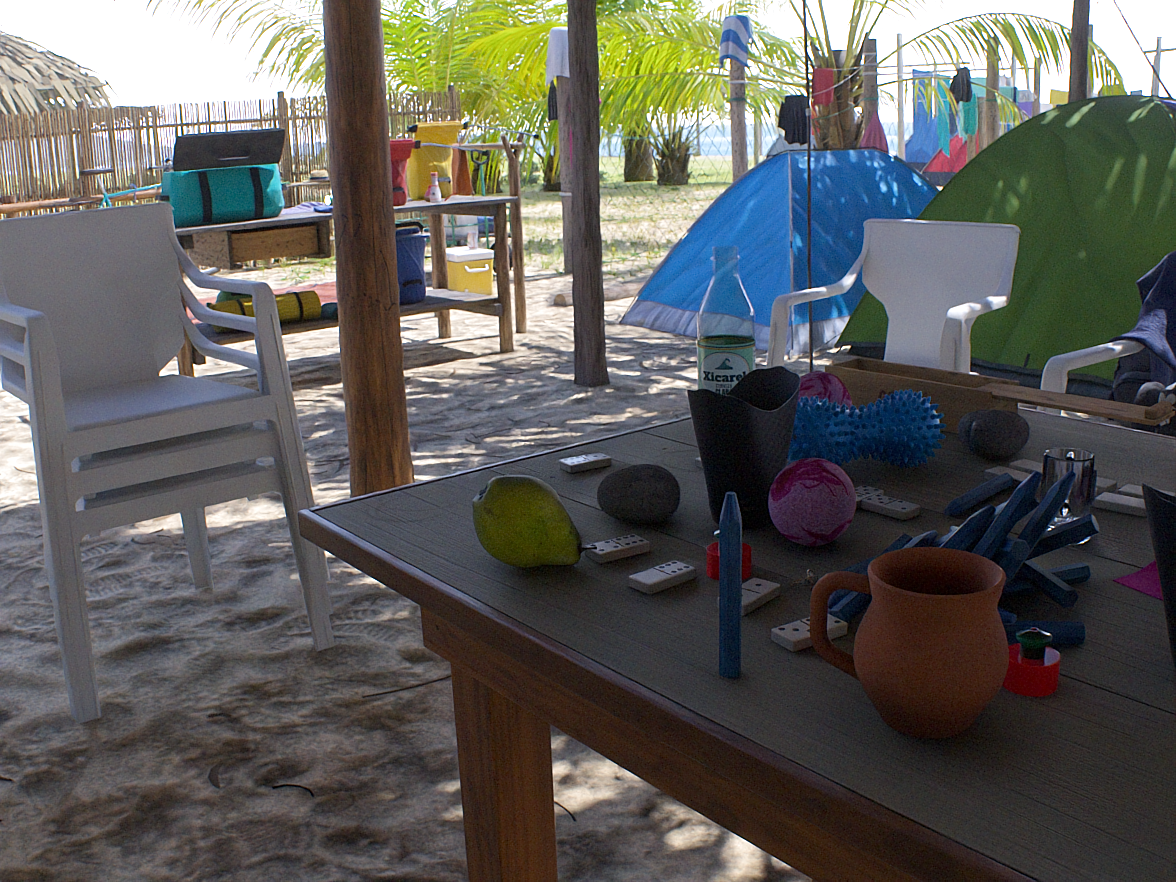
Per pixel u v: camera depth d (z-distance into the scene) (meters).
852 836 0.573
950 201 5.138
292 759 2.079
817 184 6.008
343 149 3.171
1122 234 4.427
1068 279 4.574
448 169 5.819
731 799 0.763
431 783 1.993
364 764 2.065
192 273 2.626
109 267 2.605
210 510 3.528
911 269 3.196
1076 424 1.249
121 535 3.324
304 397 5.028
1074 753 0.598
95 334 2.582
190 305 2.659
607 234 11.894
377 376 3.324
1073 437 1.199
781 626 0.760
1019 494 0.755
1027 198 4.847
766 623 0.788
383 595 2.830
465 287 7.749
